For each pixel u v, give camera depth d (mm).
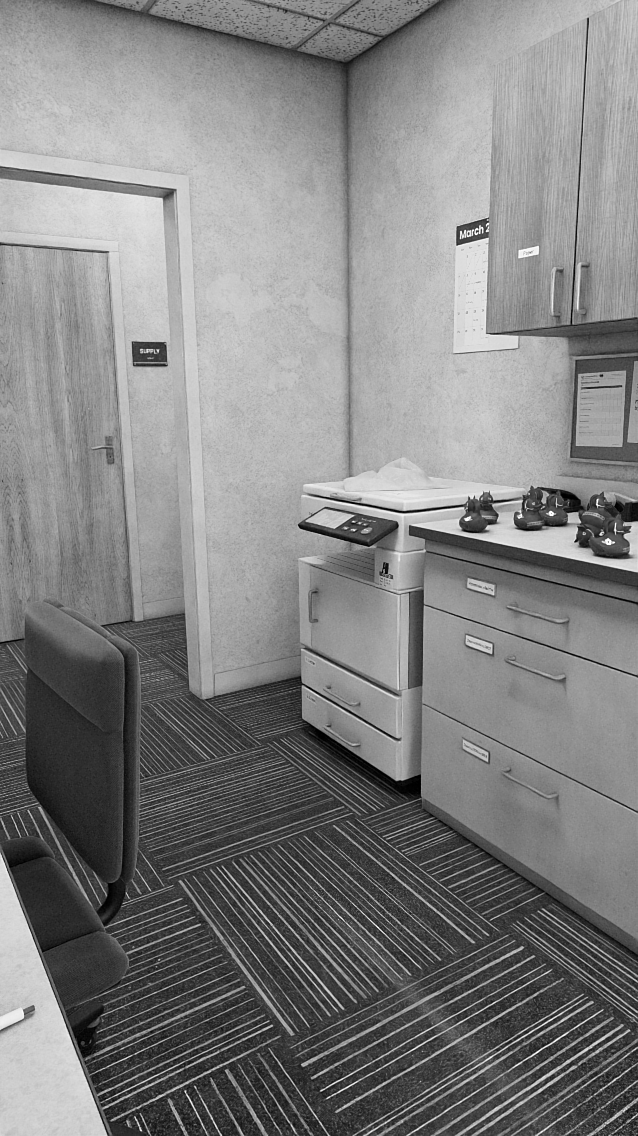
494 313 2172
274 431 3272
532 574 1866
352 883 2045
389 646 2364
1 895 816
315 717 2822
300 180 3129
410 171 2903
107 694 1093
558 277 1970
